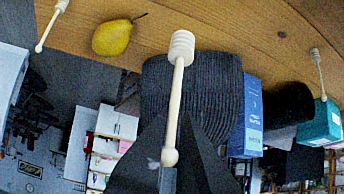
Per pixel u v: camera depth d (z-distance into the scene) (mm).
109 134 2961
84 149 3186
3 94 1647
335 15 250
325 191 3336
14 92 1875
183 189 108
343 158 3187
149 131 101
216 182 90
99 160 2922
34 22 1469
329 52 342
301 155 3187
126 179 73
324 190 3330
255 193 4202
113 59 484
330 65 382
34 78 2632
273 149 3227
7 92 1678
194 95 385
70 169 3173
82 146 3412
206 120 365
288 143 1621
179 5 310
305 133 547
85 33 394
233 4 292
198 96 383
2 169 5021
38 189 5505
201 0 295
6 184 4904
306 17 278
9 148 5029
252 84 470
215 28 351
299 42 340
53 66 2242
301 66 412
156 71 434
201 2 299
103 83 2559
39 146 6064
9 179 5044
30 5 1263
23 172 5429
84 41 421
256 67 447
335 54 342
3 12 1289
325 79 441
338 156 3306
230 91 378
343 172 3066
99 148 3143
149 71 446
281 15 291
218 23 338
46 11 327
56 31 388
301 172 3067
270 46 371
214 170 96
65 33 395
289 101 463
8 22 1433
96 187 2903
